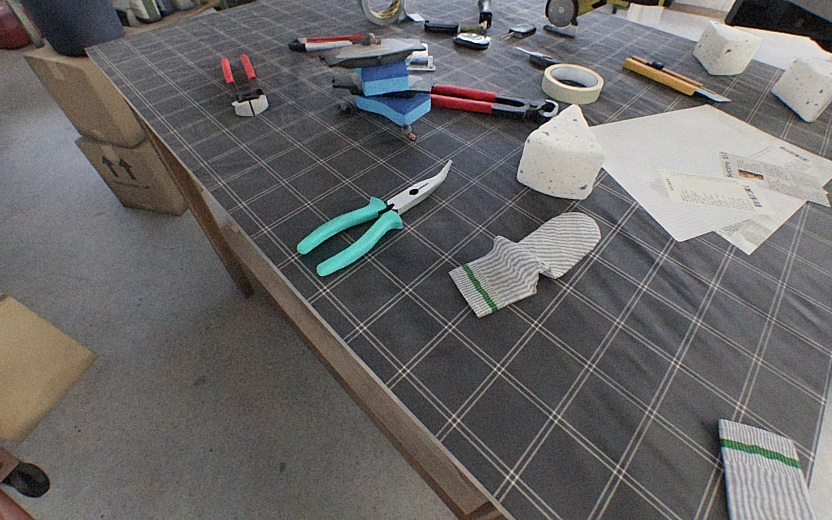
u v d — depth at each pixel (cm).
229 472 92.5
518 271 34.2
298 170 46.8
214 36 76.5
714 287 36.1
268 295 104.0
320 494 90.1
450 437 26.9
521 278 35.6
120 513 85.6
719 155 51.0
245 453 95.5
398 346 31.6
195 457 94.4
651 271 37.3
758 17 144.5
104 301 124.6
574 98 58.6
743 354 31.4
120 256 137.7
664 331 32.9
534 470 25.6
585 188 42.5
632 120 54.7
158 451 94.9
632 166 48.7
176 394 104.9
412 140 51.4
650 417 27.9
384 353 31.2
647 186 46.0
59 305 123.0
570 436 27.0
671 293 35.6
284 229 40.1
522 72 66.6
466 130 53.4
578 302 34.8
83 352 105.7
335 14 85.6
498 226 41.0
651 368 30.6
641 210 43.3
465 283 35.4
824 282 36.8
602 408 28.4
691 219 42.3
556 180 42.3
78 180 166.8
